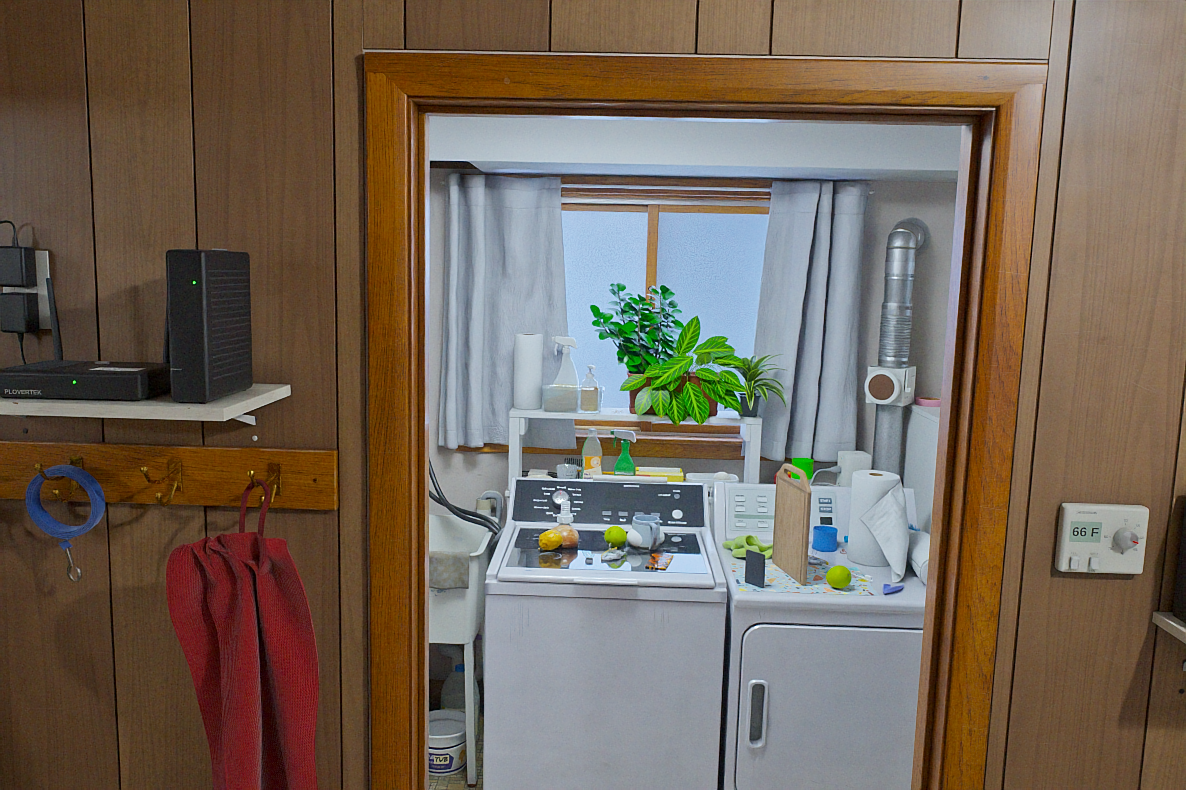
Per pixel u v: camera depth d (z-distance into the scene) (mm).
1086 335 1336
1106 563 1361
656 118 1373
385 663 1433
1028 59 1290
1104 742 1417
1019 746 1423
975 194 1358
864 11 1288
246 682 1310
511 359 3672
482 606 3432
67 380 1185
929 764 1482
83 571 1444
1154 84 1286
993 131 1306
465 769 3424
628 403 3822
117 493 1409
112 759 1485
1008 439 1347
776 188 3544
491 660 2707
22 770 1494
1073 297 1329
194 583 1309
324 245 1361
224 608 1321
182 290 1164
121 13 1327
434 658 3914
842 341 3520
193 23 1325
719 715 2704
